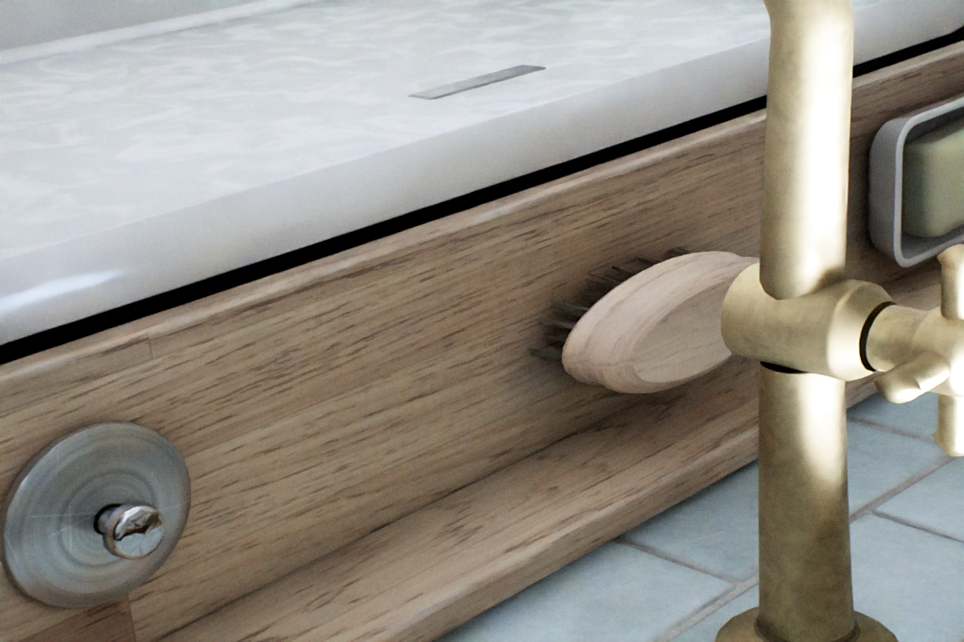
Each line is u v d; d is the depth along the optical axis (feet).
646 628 1.897
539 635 1.899
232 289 1.832
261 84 2.389
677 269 2.182
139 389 1.731
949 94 2.775
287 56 2.587
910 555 2.020
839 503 1.703
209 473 1.825
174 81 2.451
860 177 2.643
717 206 2.389
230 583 1.884
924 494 2.170
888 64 3.121
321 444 1.936
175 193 1.835
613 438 2.238
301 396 1.896
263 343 1.837
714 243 2.405
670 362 2.117
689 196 2.336
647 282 2.147
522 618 1.937
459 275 2.037
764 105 3.347
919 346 1.520
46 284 1.681
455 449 2.106
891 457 2.288
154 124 2.180
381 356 1.973
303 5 3.066
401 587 1.887
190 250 1.799
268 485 1.891
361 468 1.992
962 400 1.545
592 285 2.205
